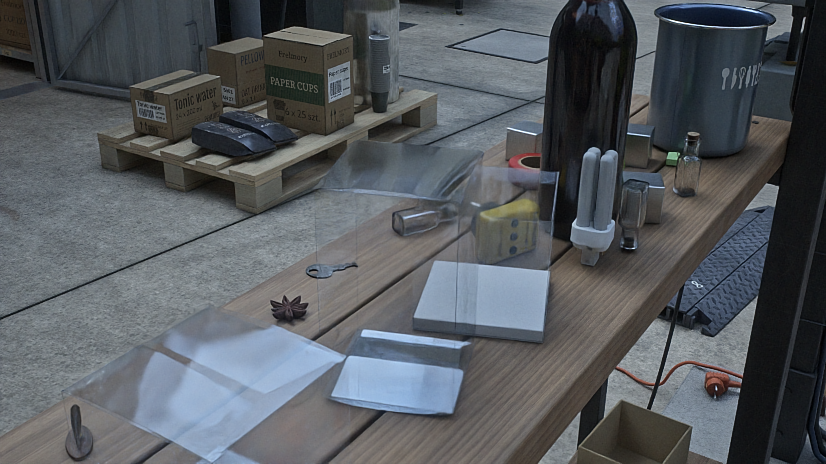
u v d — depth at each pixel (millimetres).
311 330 707
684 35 1006
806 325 1737
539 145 1020
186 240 3036
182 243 3015
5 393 2254
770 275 1208
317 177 3491
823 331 1749
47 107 4310
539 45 5479
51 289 2728
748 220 3109
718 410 2006
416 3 6586
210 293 2713
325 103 3500
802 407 1791
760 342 1248
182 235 3070
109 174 3558
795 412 1803
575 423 2163
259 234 3082
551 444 637
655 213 885
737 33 988
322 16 4921
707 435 1927
